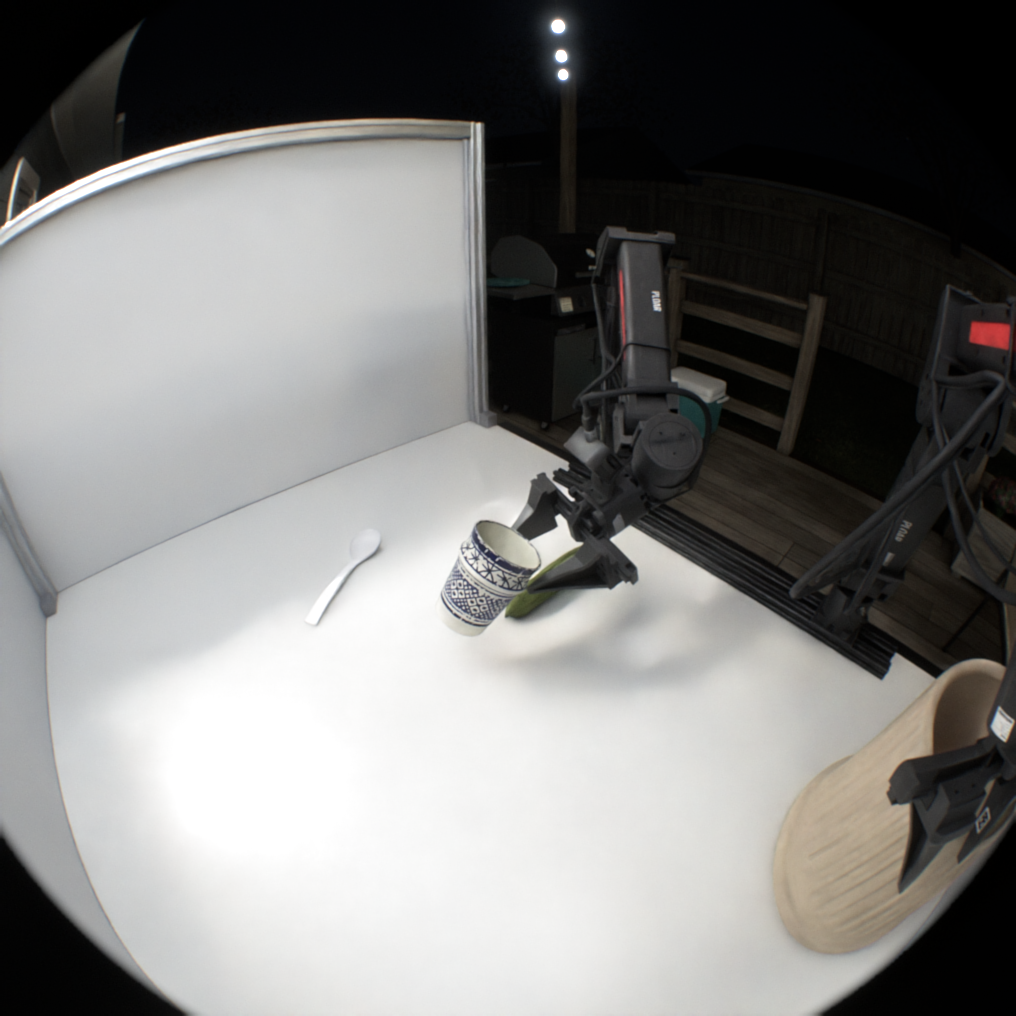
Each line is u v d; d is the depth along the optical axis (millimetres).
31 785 254
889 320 4245
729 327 5589
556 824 393
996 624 1469
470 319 955
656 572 680
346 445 914
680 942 277
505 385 3059
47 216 354
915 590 1762
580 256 2528
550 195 7255
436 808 407
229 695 498
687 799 403
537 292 2369
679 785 417
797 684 502
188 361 646
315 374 808
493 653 569
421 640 584
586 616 616
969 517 1781
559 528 767
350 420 896
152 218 498
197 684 504
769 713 475
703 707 492
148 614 591
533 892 336
